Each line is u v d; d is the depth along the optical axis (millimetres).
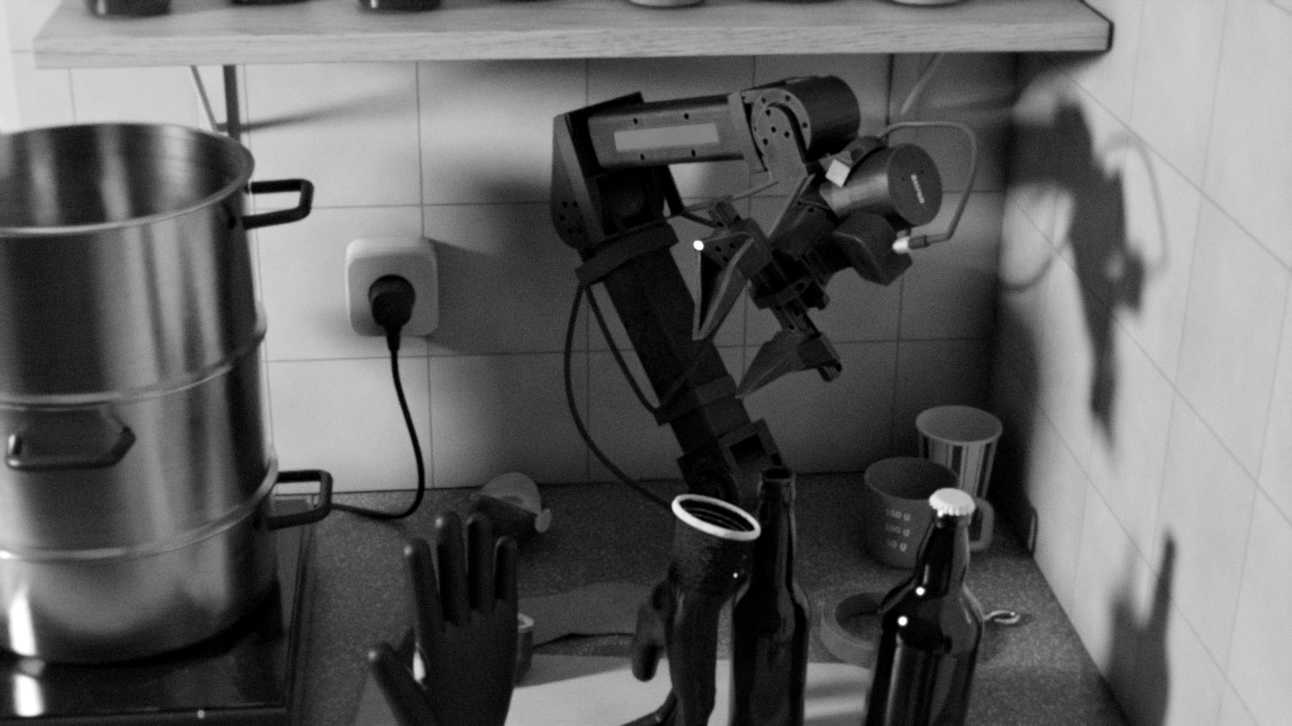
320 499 1501
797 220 1422
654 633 1412
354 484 1825
